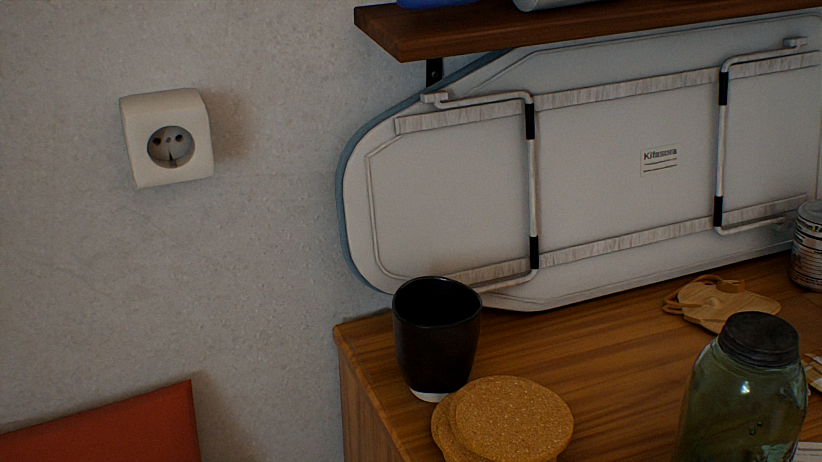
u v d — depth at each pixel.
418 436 0.781
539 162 0.881
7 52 0.692
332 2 0.773
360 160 0.809
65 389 0.857
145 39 0.727
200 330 0.884
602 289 0.958
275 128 0.810
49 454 0.816
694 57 0.914
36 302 0.802
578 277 0.941
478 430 0.718
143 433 0.847
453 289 0.821
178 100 0.733
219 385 0.926
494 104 0.838
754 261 1.037
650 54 0.893
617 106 0.896
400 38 0.699
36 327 0.814
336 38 0.790
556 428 0.720
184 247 0.833
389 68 0.825
